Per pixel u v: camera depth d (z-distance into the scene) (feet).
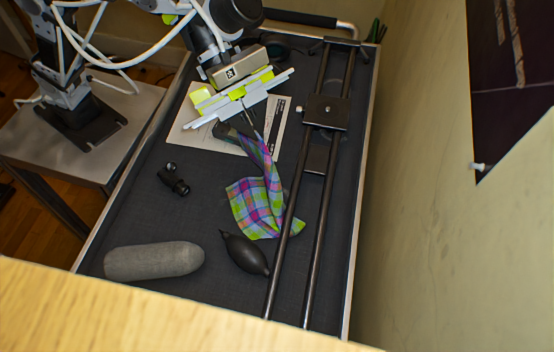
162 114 3.080
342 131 2.845
